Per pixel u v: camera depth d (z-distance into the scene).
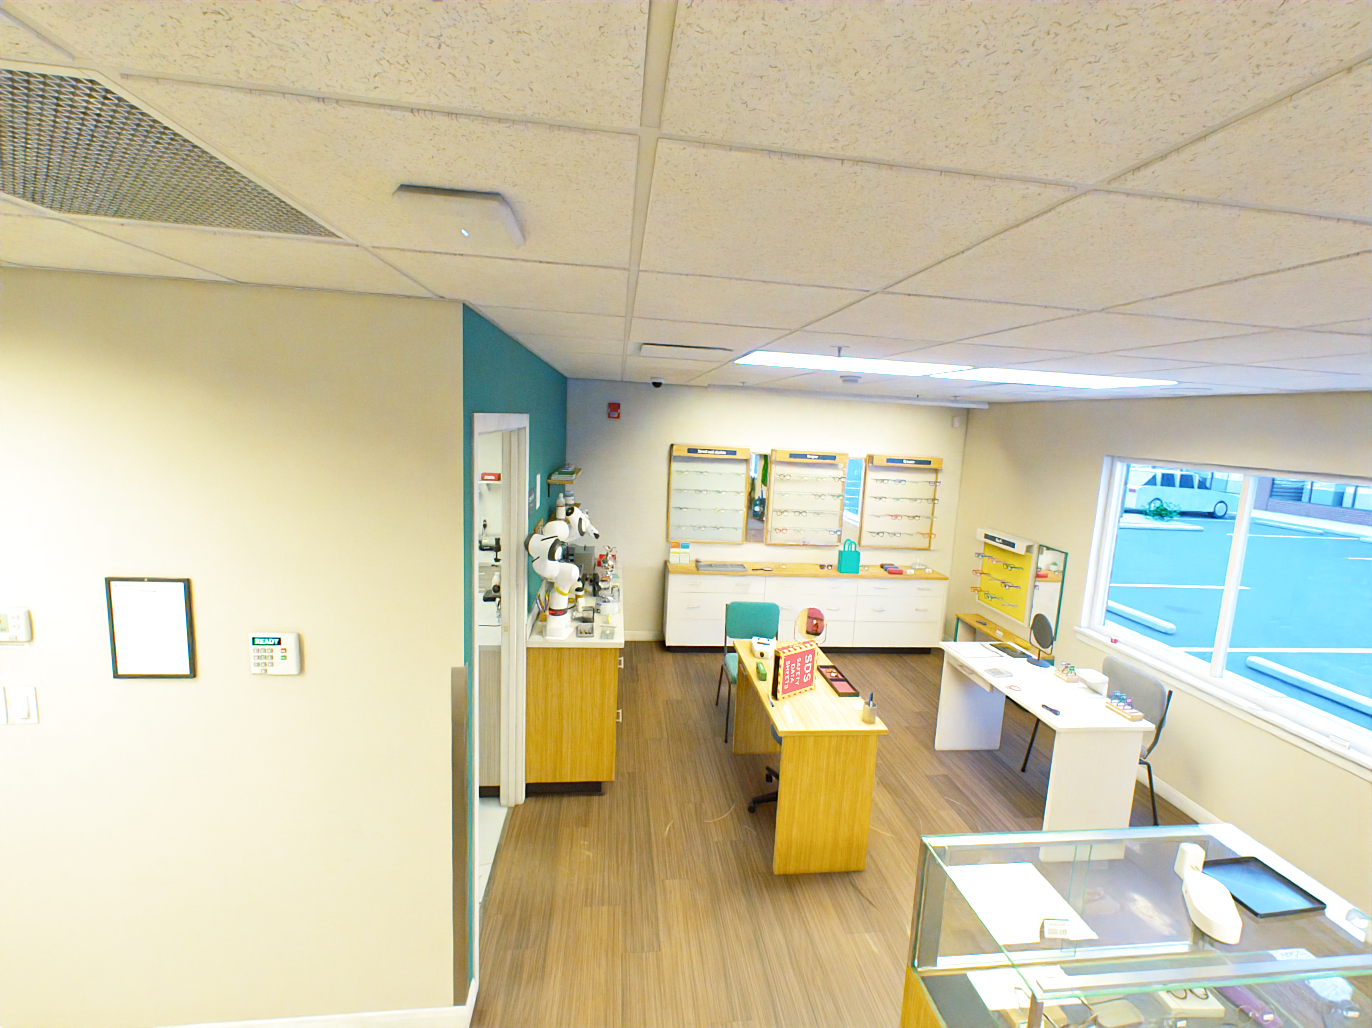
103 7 0.478
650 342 2.442
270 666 1.773
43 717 1.740
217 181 0.884
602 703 3.251
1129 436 3.955
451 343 1.737
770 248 1.032
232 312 1.655
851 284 1.258
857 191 0.762
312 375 1.703
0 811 1.761
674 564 5.447
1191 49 0.453
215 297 1.645
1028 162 0.655
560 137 0.659
